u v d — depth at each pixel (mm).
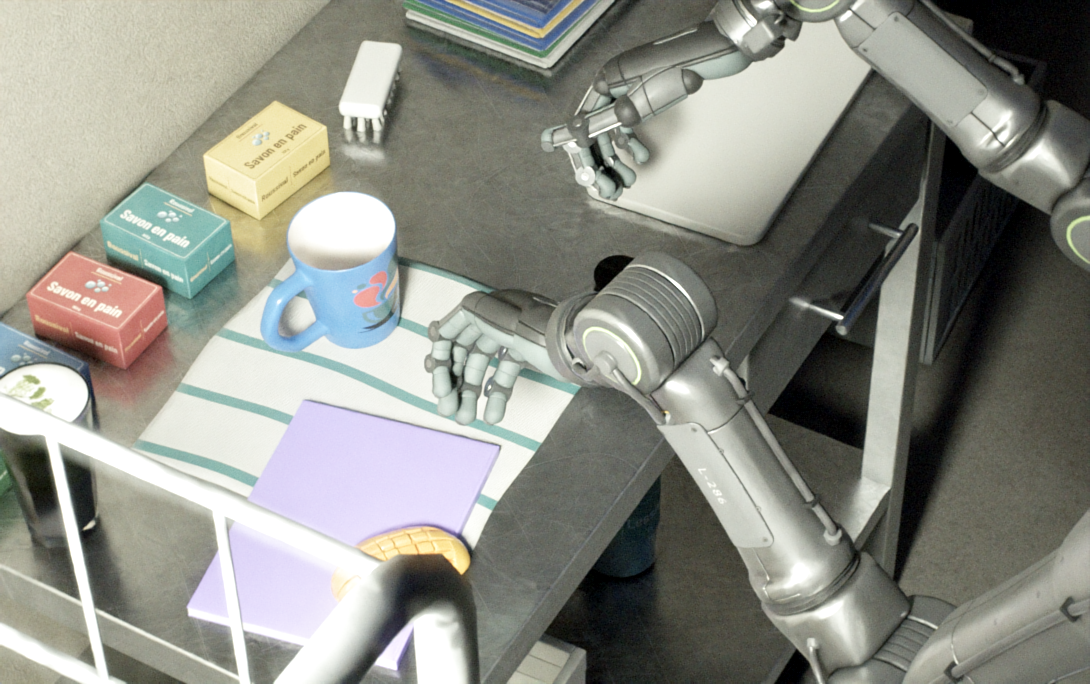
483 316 1827
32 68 2104
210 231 2192
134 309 2124
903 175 2465
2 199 2130
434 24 2462
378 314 2118
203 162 2327
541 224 2259
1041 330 3384
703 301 1702
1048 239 3511
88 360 2146
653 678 2678
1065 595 1508
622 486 2034
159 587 1967
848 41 2066
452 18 2445
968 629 1652
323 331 2132
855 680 1745
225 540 1047
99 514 2022
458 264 2224
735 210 2250
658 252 1715
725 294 2191
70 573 1979
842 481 2872
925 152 2529
